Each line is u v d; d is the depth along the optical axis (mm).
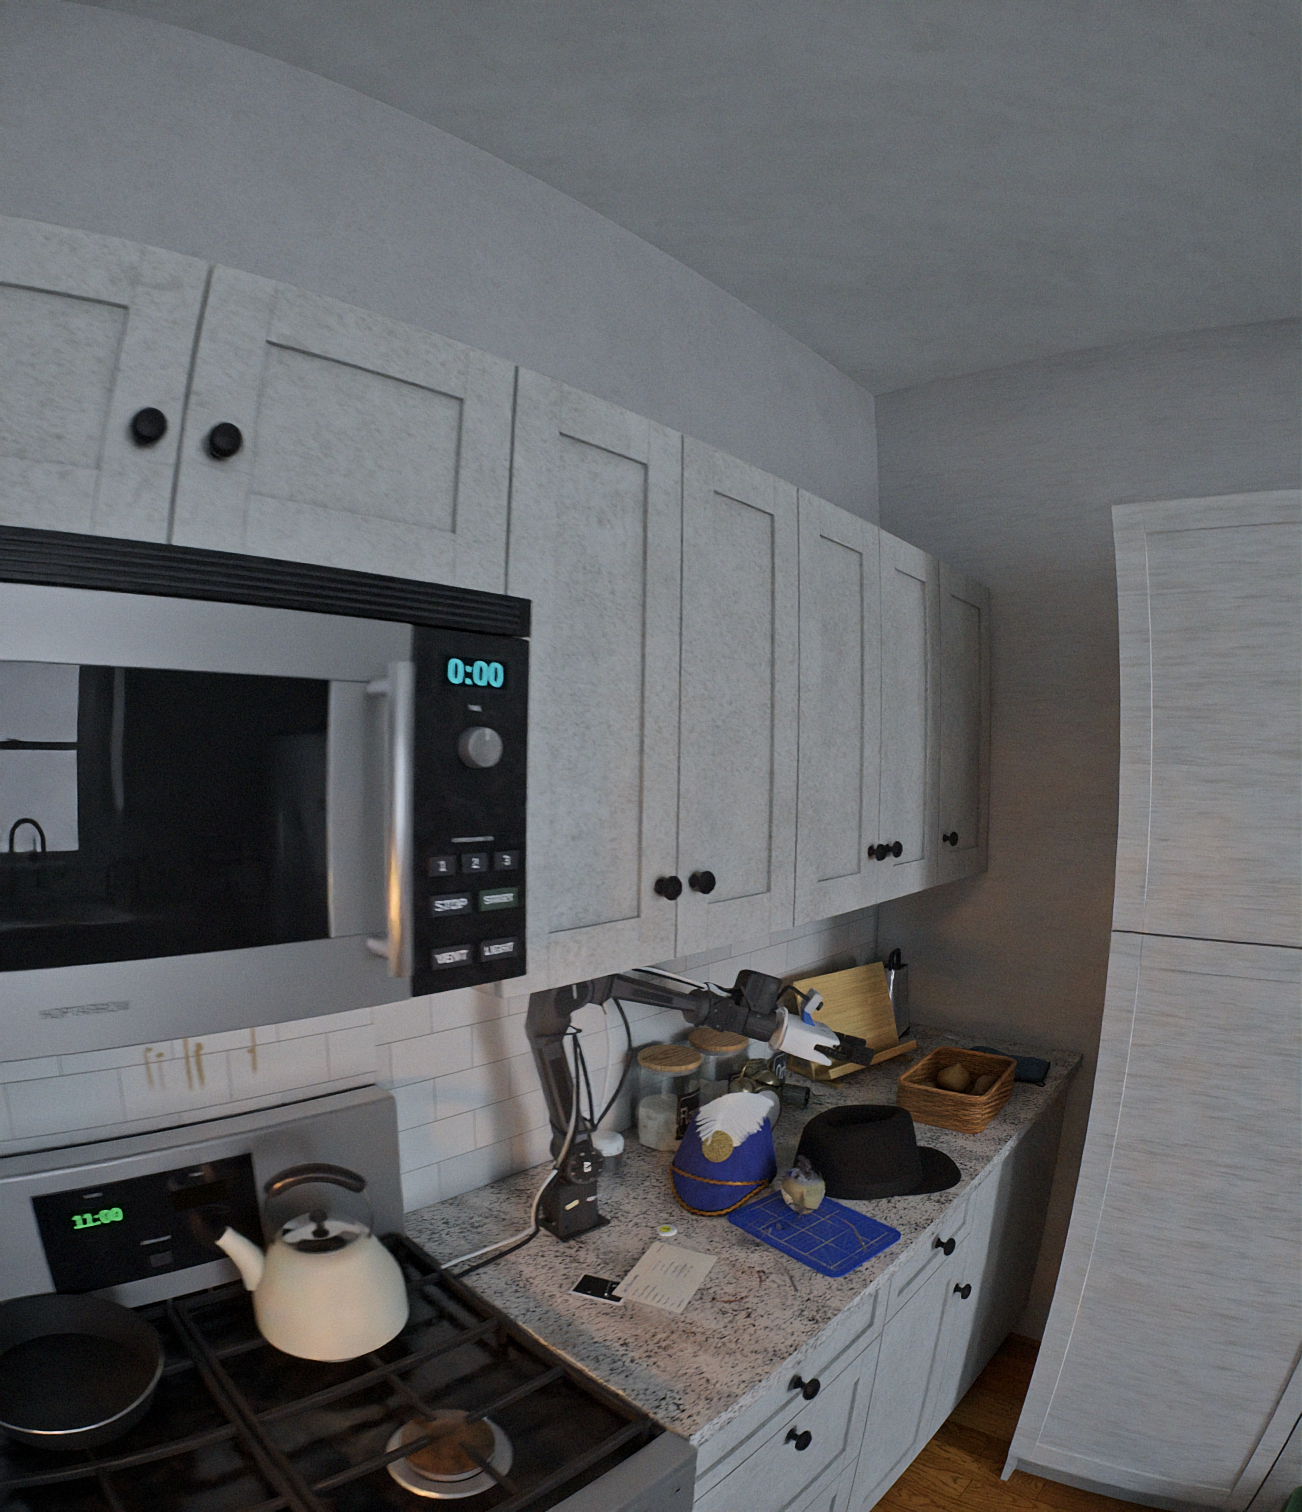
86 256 545
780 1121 1578
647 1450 696
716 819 1215
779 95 1075
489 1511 568
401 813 694
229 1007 634
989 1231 1486
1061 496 1899
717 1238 1143
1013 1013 1993
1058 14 776
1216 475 1615
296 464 731
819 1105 1653
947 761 1833
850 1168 1253
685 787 1150
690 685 1153
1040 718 1961
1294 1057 1066
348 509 776
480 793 830
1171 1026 1226
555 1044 1144
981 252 1474
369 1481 623
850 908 1507
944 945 2141
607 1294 993
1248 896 1145
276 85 930
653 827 1103
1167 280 1429
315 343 725
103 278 561
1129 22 744
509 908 859
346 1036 1112
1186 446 1660
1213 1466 1002
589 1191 1164
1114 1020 1295
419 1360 798
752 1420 869
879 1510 1305
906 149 1179
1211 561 1184
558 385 960
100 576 549
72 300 550
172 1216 841
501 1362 852
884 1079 1786
